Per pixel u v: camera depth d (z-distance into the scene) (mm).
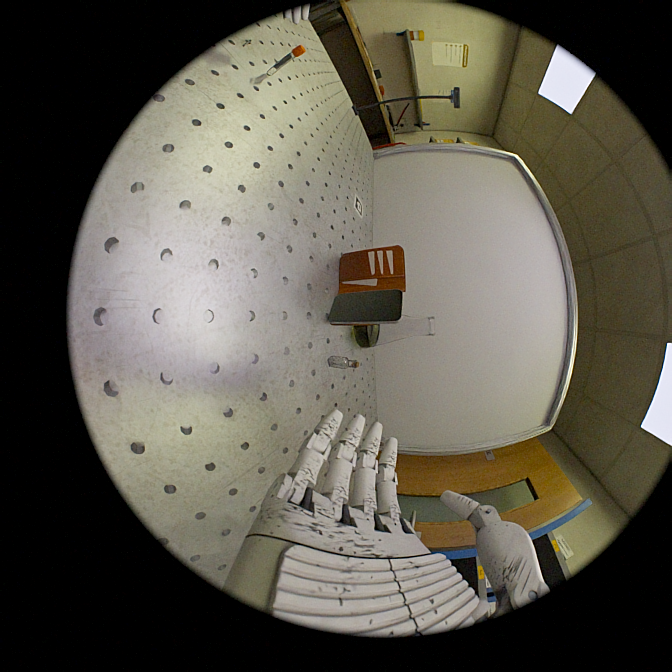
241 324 103
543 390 350
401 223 524
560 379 317
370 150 477
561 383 305
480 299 454
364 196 448
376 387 551
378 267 287
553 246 330
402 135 1011
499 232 419
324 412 228
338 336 309
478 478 361
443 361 488
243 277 103
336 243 296
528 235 376
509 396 407
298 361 188
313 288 230
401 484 447
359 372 408
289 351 173
